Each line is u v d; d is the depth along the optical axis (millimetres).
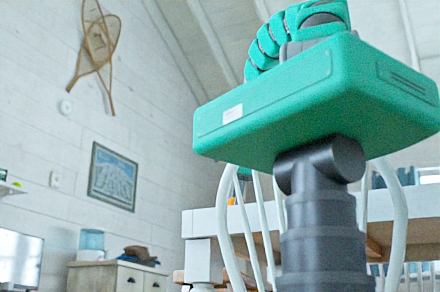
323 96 746
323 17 1017
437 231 1746
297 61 798
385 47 5247
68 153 3974
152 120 5124
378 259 2024
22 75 3667
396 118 805
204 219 1555
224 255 1350
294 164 897
